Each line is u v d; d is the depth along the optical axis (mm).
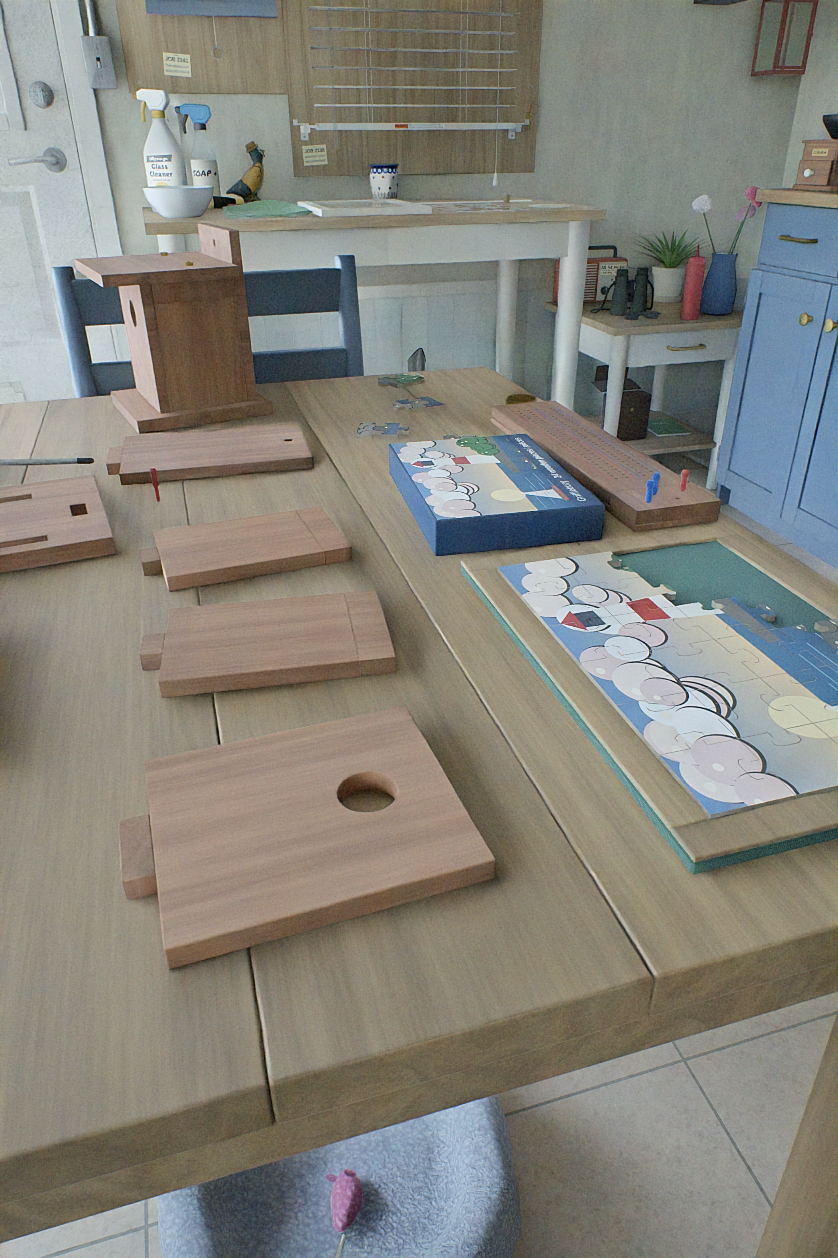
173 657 510
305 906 343
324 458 870
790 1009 1133
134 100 2291
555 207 2264
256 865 362
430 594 605
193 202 2003
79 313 1066
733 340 2565
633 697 469
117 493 786
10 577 634
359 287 2690
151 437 897
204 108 2256
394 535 697
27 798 419
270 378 1161
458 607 588
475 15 2412
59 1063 297
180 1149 293
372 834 378
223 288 936
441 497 688
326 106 2415
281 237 2051
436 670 518
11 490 751
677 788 404
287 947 340
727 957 335
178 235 1979
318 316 2699
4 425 982
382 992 321
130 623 572
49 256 2410
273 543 655
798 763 418
